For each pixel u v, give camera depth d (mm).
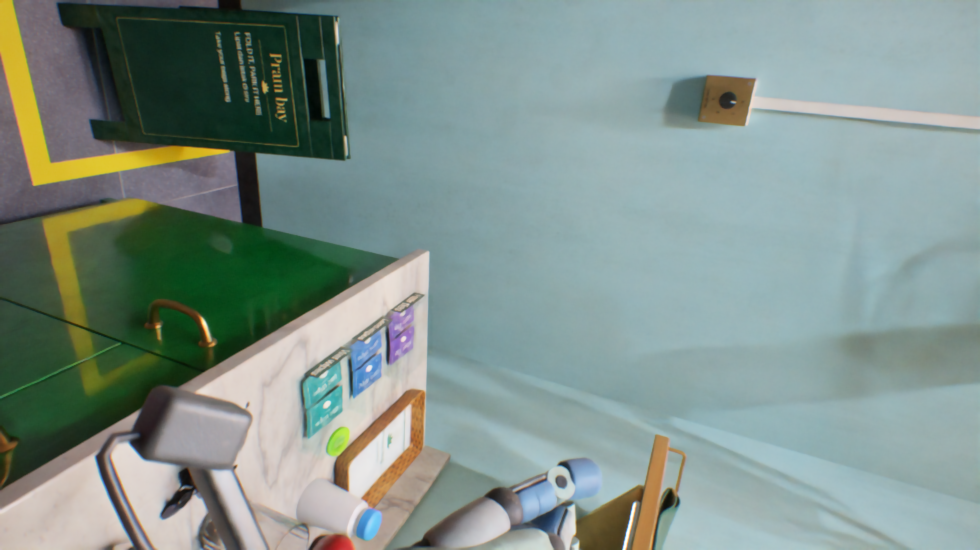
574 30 1116
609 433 1230
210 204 1537
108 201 1178
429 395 1317
